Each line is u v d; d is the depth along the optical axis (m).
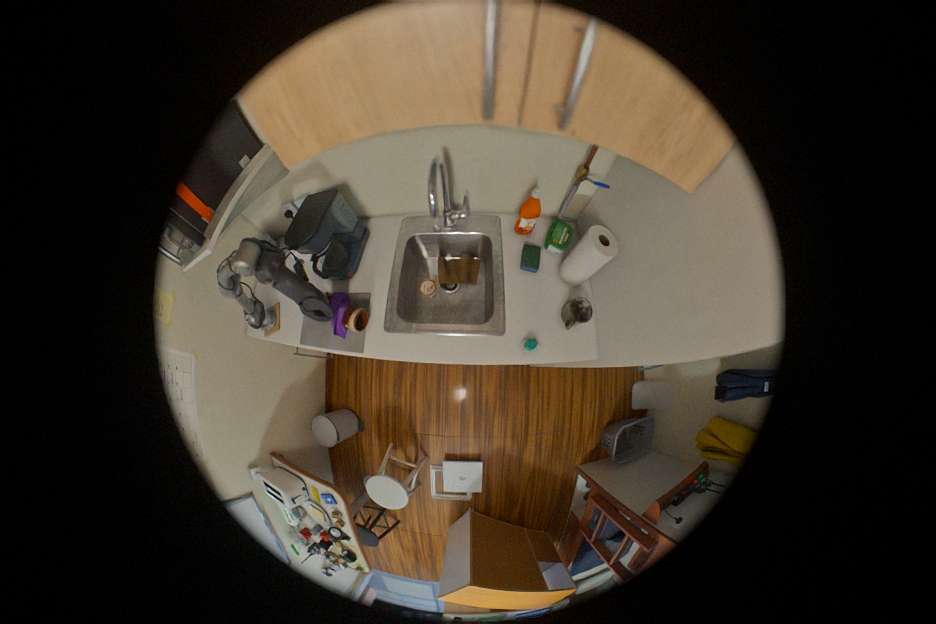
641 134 0.141
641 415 1.290
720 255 0.153
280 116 0.099
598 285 0.635
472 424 1.348
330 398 1.373
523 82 0.126
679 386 0.926
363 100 0.136
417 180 0.603
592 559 0.470
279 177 0.381
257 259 0.262
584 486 1.072
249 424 0.503
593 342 0.619
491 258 0.724
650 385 1.250
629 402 1.341
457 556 0.585
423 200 0.705
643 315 0.405
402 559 0.822
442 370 1.465
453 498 1.121
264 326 0.602
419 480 1.197
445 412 1.375
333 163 0.461
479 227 0.742
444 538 0.983
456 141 0.455
